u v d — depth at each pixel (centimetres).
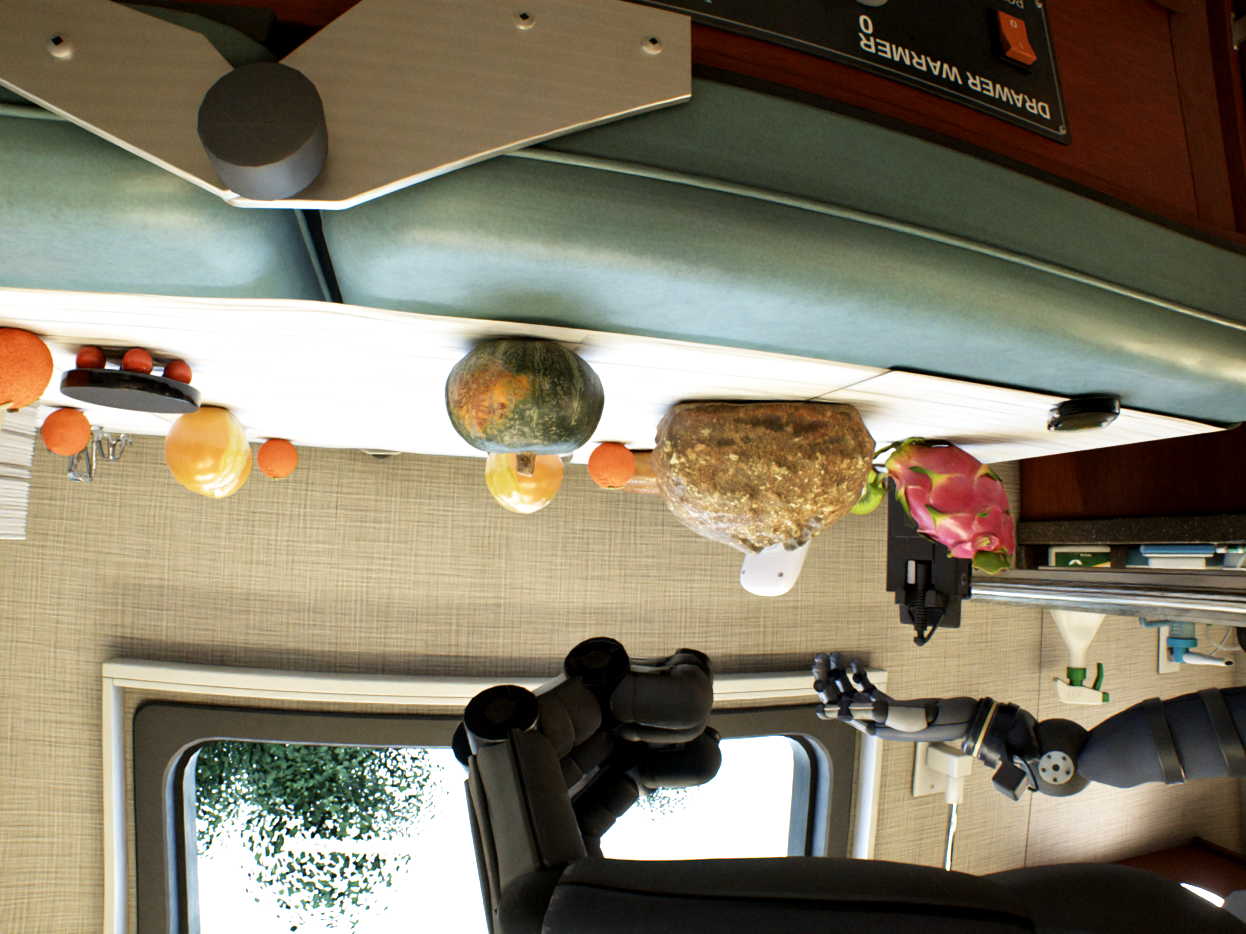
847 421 40.0
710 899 7.8
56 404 50.0
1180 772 47.3
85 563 75.3
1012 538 48.6
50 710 72.1
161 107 17.2
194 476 46.9
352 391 43.8
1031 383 34.4
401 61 19.8
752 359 32.4
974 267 25.7
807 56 29.6
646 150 22.3
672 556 94.9
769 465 39.8
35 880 69.3
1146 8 38.1
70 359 34.8
